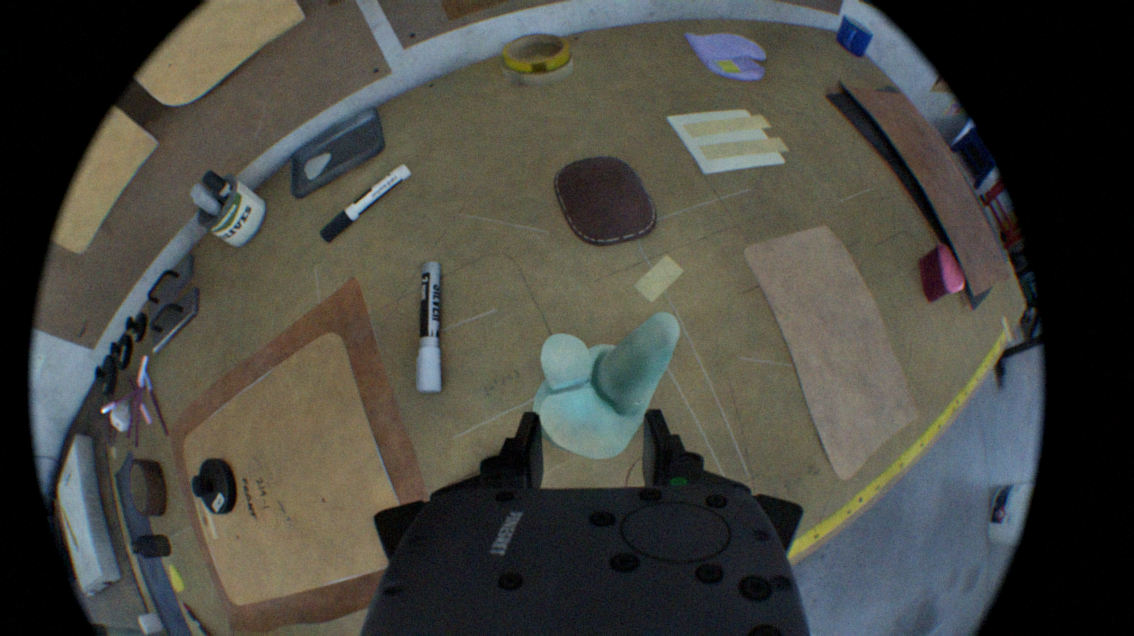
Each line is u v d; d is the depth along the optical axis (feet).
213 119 1.134
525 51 1.538
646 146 1.418
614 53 1.533
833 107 1.355
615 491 0.385
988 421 3.224
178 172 1.246
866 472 1.125
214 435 1.462
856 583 3.398
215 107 1.078
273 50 1.003
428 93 1.615
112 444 1.595
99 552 1.363
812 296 1.242
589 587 0.251
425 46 1.457
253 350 1.508
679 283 1.320
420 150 1.546
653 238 1.355
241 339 1.530
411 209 1.495
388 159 1.563
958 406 1.064
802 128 1.355
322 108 1.523
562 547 0.298
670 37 1.526
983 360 1.050
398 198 1.514
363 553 1.296
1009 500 2.446
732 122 1.387
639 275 1.341
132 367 1.697
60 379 1.463
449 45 1.509
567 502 0.368
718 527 0.305
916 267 1.189
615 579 0.257
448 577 0.273
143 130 0.752
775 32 1.484
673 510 0.337
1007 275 1.008
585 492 0.388
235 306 1.568
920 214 1.197
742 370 1.252
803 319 1.236
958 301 1.122
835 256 1.248
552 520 0.337
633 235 1.311
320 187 1.588
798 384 1.217
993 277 1.044
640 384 0.463
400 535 0.407
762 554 0.265
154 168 1.087
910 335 1.161
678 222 1.353
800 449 1.184
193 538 1.432
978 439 3.245
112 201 0.897
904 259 1.204
